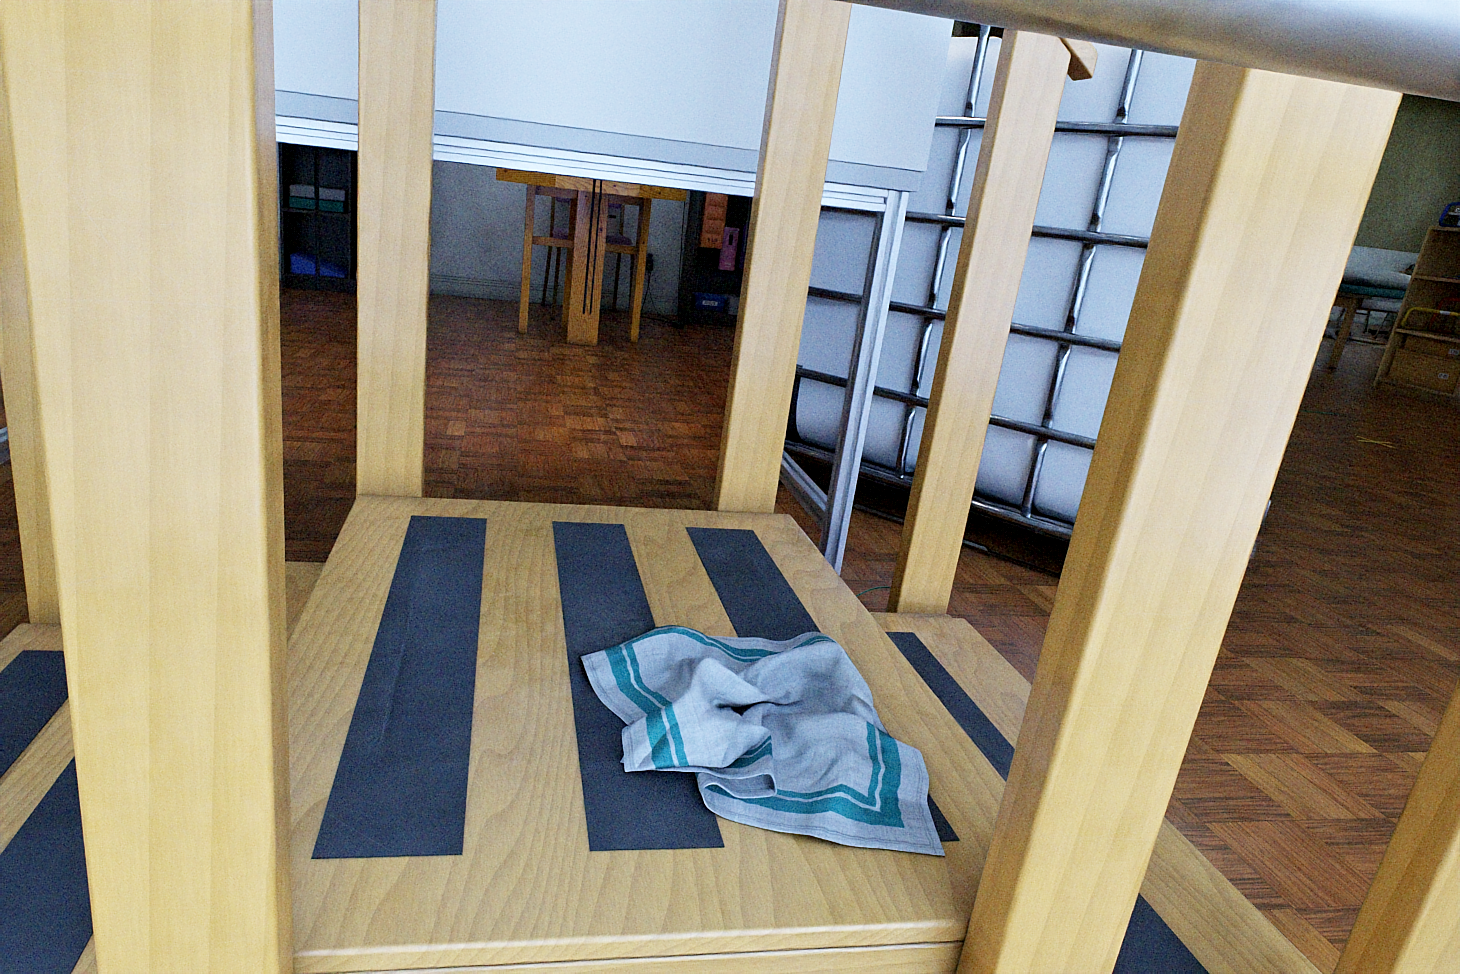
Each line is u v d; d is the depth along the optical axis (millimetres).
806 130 1155
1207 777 1330
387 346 1154
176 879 439
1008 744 1074
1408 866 616
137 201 343
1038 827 523
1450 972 630
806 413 2409
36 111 329
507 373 3435
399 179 1094
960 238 2062
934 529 1374
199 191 346
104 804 420
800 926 571
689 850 625
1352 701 1614
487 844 609
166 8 325
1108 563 474
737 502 1305
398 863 584
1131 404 462
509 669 825
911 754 732
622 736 718
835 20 1118
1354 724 1534
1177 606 488
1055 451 2003
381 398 1173
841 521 1594
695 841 632
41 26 321
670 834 636
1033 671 1589
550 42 1261
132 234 347
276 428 402
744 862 619
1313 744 1455
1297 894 1106
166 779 422
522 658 846
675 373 3798
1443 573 2371
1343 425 4405
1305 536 2553
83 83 328
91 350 357
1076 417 1962
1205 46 193
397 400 1177
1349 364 7198
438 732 720
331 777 656
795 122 1149
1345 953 657
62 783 762
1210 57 198
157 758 417
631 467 2471
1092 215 1857
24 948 608
